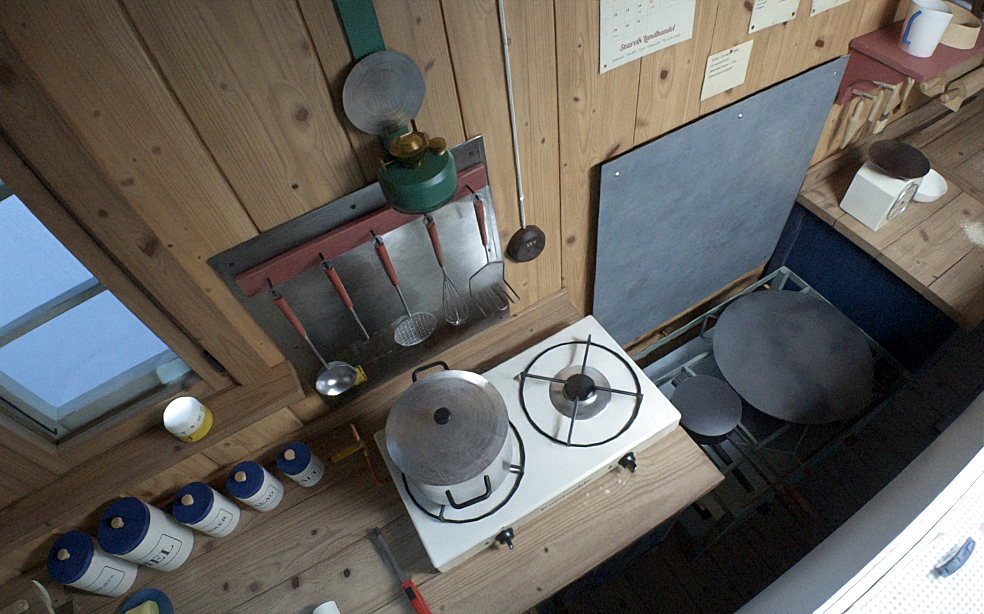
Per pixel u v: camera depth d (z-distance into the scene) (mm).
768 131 1202
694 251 1432
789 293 1562
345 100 675
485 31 722
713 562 1683
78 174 565
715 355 1472
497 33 733
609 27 814
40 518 835
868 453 1811
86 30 484
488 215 974
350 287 928
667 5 837
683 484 1010
